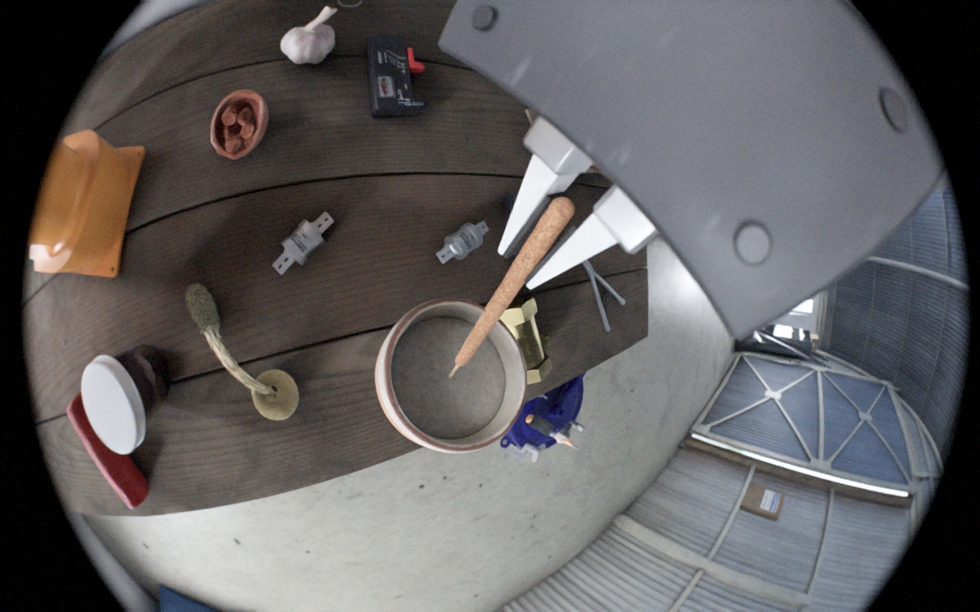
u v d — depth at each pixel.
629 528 2.081
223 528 0.564
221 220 0.174
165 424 0.145
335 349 0.256
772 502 1.641
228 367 0.174
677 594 1.277
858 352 2.743
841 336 3.311
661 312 2.044
